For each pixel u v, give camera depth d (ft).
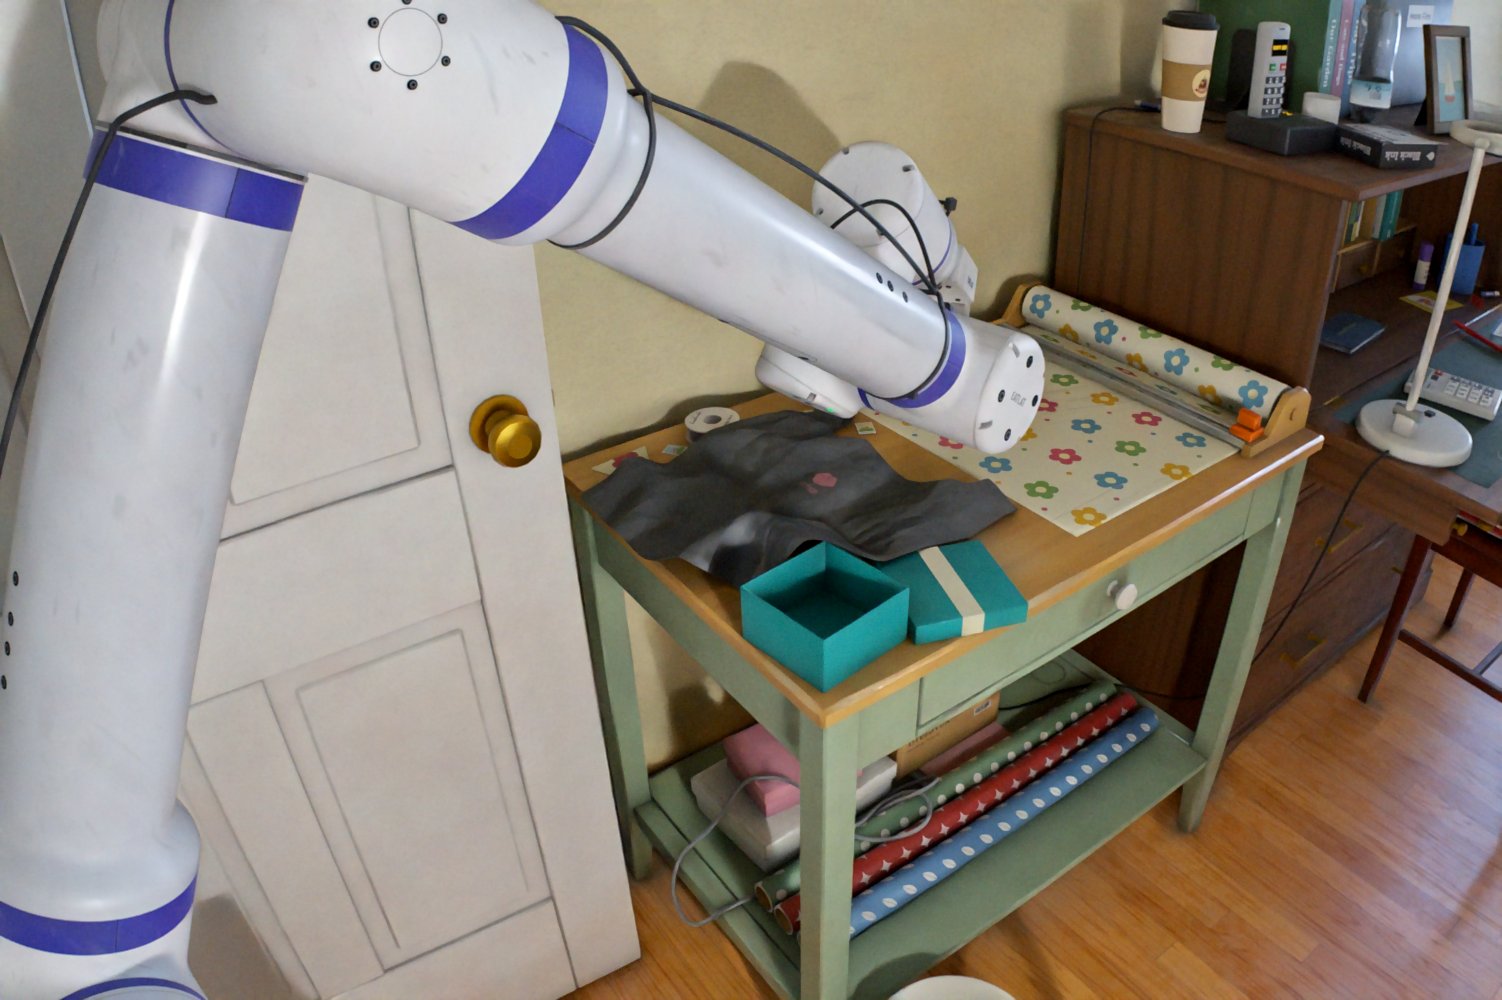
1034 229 5.483
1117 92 5.411
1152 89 5.568
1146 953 4.940
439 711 3.727
